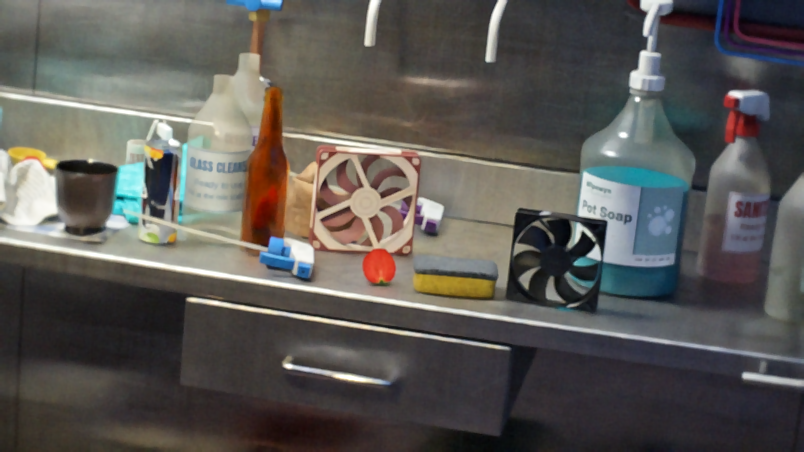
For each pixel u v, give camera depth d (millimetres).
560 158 3142
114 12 3222
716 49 3066
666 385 3183
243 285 2767
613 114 3114
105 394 3355
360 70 3170
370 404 2767
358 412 2772
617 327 2717
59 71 3258
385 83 3167
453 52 3139
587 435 3221
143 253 2825
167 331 3312
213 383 2801
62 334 3347
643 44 3084
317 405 2781
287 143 3188
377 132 3184
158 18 3211
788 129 3071
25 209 2942
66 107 3241
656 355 2685
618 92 3106
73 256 2803
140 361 3331
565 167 3143
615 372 3193
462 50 3135
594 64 3104
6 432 3402
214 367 2796
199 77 3217
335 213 2935
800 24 3036
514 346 2749
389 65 3160
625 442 3213
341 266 2861
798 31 3010
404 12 3140
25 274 3338
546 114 3132
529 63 3121
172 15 3206
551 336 2706
